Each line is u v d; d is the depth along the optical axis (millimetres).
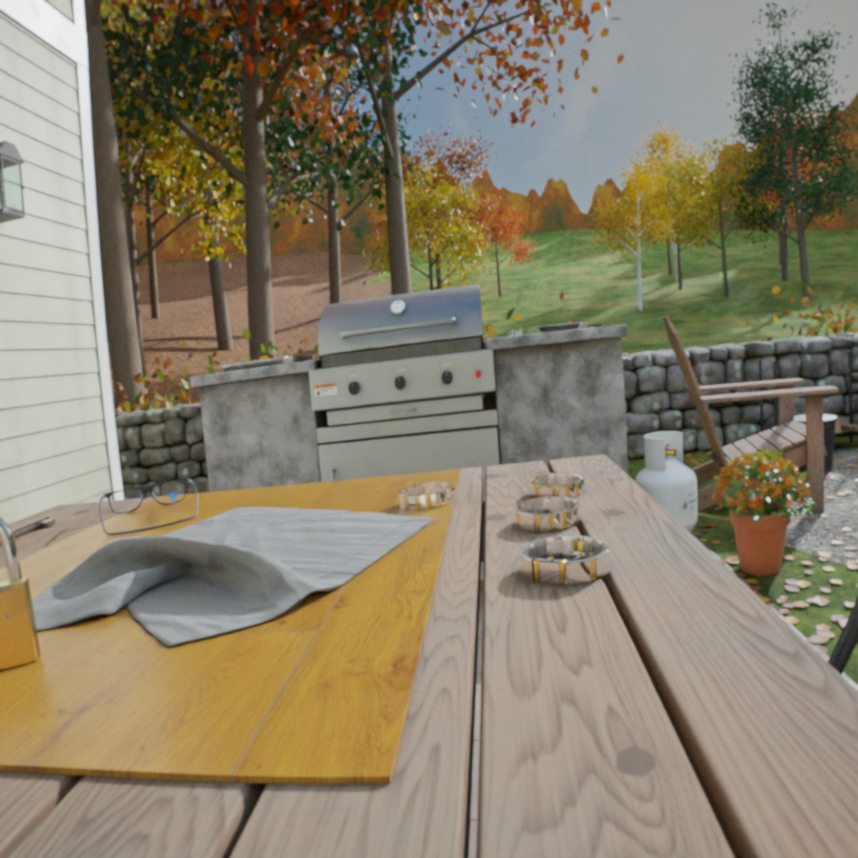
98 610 399
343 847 190
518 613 357
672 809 187
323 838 195
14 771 239
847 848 159
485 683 285
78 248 3166
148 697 291
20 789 227
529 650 311
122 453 5441
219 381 2620
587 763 217
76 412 3101
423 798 210
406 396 2544
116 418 5460
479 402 2537
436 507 619
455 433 2559
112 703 287
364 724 256
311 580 411
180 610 400
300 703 277
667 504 2737
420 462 2586
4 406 2572
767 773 194
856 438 4677
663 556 414
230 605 403
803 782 186
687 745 228
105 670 323
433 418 2577
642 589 365
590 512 546
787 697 233
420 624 351
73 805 216
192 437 5349
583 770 214
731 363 4837
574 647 307
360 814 205
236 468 2692
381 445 2595
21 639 334
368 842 191
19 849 195
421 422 2584
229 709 276
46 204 2909
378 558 473
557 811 195
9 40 2659
